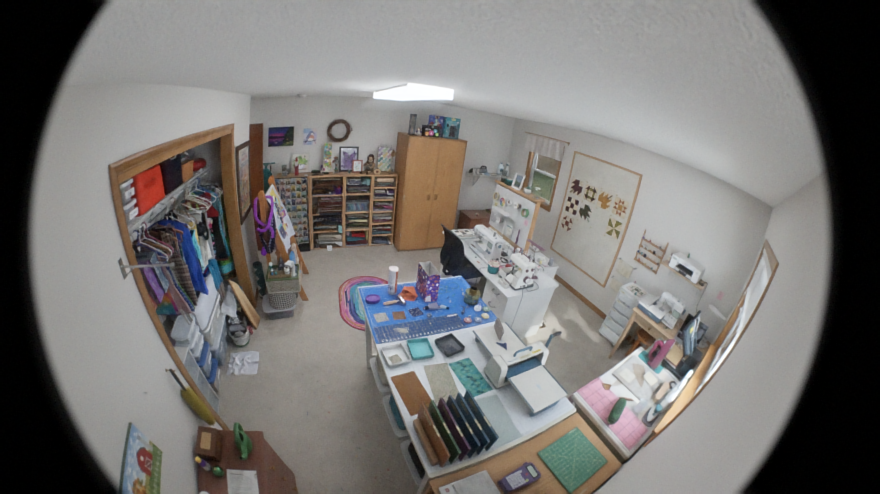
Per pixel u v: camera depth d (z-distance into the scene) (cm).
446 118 408.0
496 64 79.6
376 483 144.3
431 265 218.8
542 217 472.2
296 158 379.3
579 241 394.5
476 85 142.6
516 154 521.8
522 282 267.6
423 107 441.6
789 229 36.9
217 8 25.8
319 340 270.6
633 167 295.4
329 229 437.4
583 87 78.7
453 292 225.9
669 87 40.7
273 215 268.0
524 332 306.1
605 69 50.2
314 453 156.6
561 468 92.6
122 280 57.6
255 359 225.3
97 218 43.0
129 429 34.5
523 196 339.0
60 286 22.0
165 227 122.7
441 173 439.8
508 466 97.6
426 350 165.4
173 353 87.3
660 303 245.7
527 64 70.1
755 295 69.0
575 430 113.1
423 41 63.4
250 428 157.7
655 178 265.9
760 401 13.2
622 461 95.0
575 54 47.7
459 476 93.0
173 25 24.4
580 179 382.9
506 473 94.0
